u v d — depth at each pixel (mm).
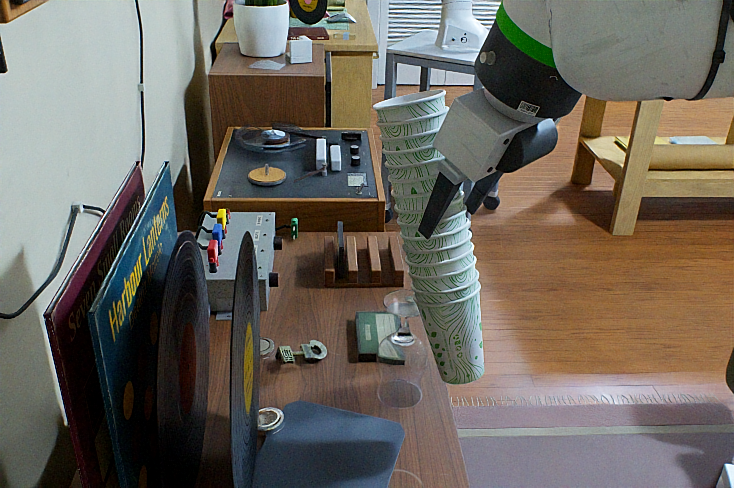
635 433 1914
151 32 1478
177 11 1745
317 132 1758
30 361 862
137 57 1365
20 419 833
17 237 826
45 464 909
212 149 2302
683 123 4224
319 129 1774
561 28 443
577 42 434
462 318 801
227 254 1183
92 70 1097
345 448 884
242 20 1875
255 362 865
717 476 1788
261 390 981
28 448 856
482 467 1792
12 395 812
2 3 367
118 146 1237
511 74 604
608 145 3176
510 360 2185
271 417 915
